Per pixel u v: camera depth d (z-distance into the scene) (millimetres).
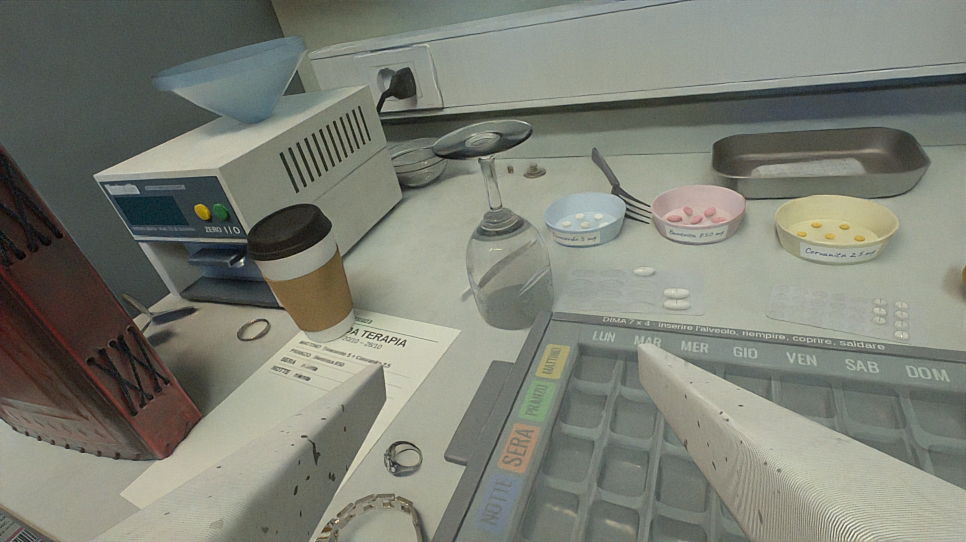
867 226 401
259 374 408
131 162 481
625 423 293
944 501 51
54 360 301
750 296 367
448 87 635
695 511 243
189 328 493
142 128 585
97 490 340
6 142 478
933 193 427
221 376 417
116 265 571
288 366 409
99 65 542
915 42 428
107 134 553
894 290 343
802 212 425
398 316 437
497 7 605
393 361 387
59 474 360
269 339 448
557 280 434
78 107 527
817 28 450
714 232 421
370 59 650
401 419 337
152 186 441
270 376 403
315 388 380
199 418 374
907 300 333
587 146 640
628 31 514
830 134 508
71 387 315
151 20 586
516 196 592
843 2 433
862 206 403
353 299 476
